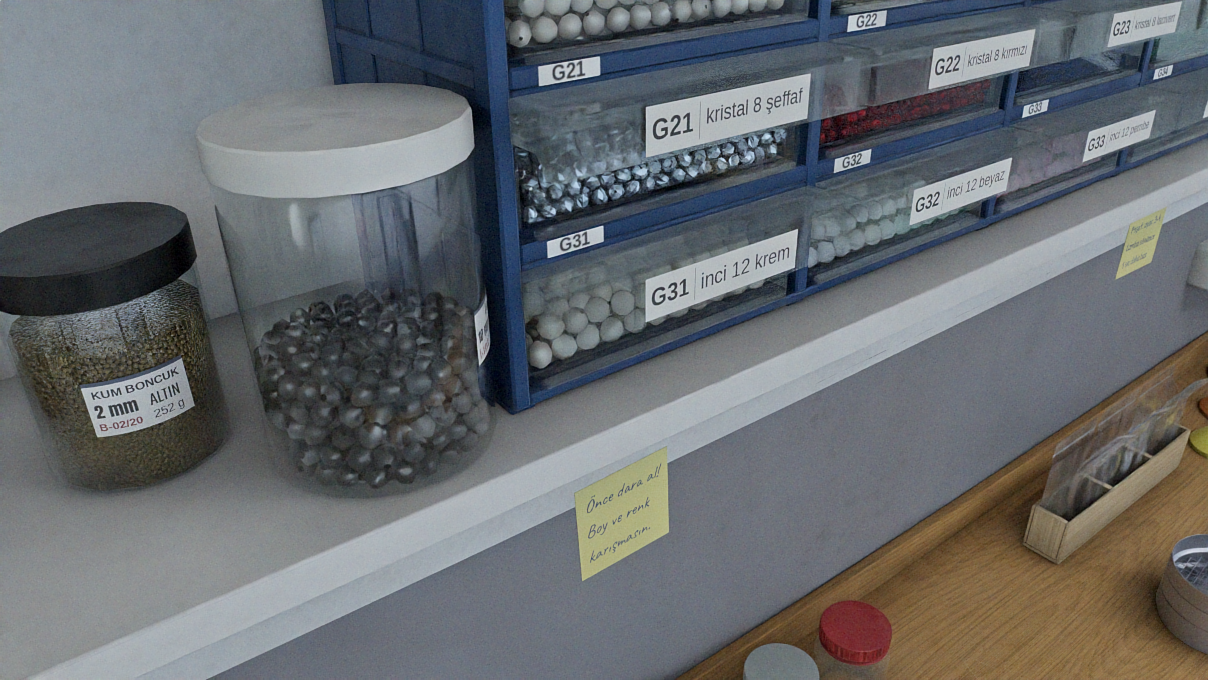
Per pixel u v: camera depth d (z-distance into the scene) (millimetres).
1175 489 1167
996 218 552
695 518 791
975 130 503
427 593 634
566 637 747
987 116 504
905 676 916
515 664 721
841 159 440
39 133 390
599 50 341
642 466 720
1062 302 1075
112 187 417
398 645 637
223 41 422
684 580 817
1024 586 1022
